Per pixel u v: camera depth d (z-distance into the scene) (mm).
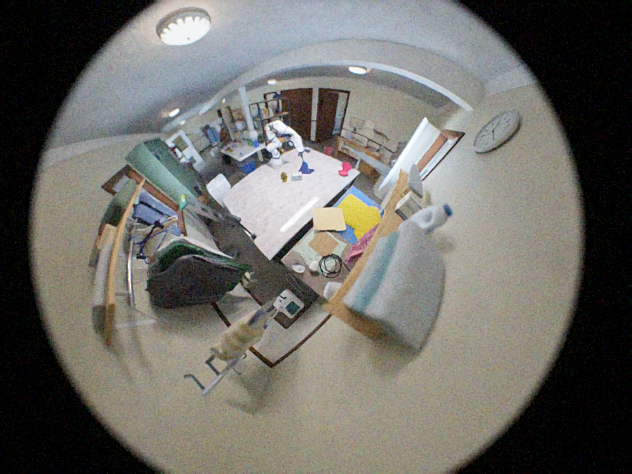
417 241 173
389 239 269
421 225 257
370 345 233
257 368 411
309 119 2541
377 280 214
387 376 95
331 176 1451
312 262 850
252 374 338
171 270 249
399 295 137
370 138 2007
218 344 187
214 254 643
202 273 425
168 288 241
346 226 1018
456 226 174
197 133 3003
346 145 2458
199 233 1369
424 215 253
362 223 1025
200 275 423
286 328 1302
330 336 472
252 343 326
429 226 219
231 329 205
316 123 2550
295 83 1435
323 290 815
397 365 104
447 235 209
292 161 1586
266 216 1185
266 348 688
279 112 1592
